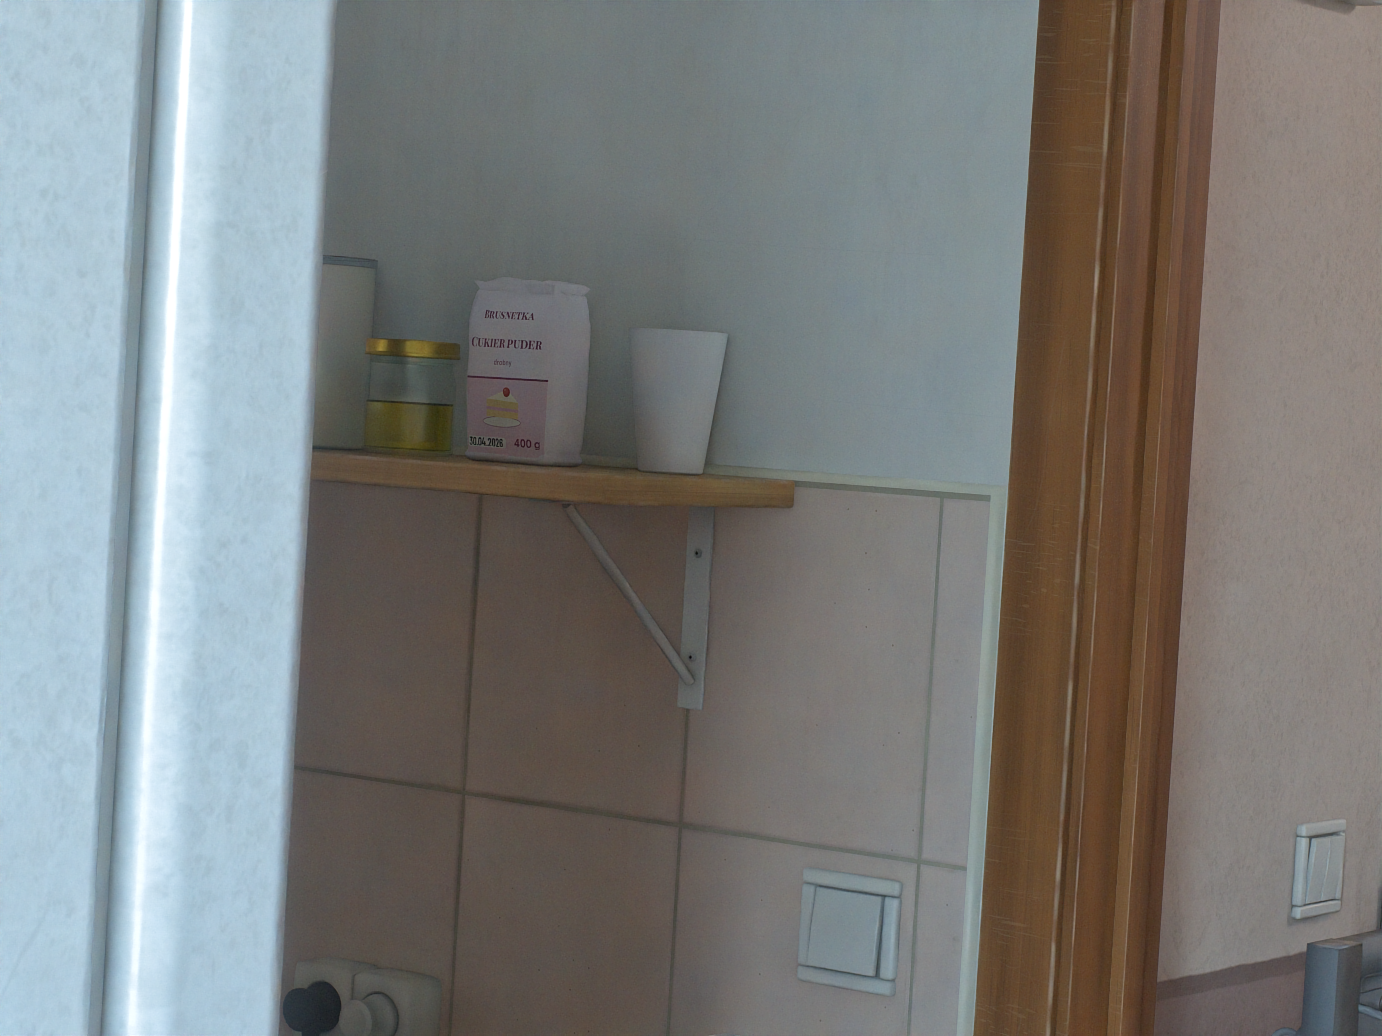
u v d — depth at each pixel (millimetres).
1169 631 2392
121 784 760
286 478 781
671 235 2521
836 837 2420
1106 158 2295
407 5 2674
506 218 2613
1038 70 2324
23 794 723
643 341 2401
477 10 2632
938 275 2384
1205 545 2728
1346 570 2934
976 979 2360
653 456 2407
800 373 2452
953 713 2364
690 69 2512
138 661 758
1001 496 2347
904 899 2386
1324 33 2833
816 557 2432
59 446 725
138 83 737
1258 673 2816
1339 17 2853
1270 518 2814
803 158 2452
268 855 785
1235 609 2776
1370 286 2934
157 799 759
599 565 2547
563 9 2582
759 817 2459
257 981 785
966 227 2371
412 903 2652
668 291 2522
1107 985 2356
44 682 726
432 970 2639
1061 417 2311
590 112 2566
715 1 2499
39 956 730
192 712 762
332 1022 2648
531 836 2583
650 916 2516
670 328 2520
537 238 2595
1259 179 2759
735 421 2485
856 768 2411
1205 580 2731
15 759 721
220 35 756
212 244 758
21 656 720
